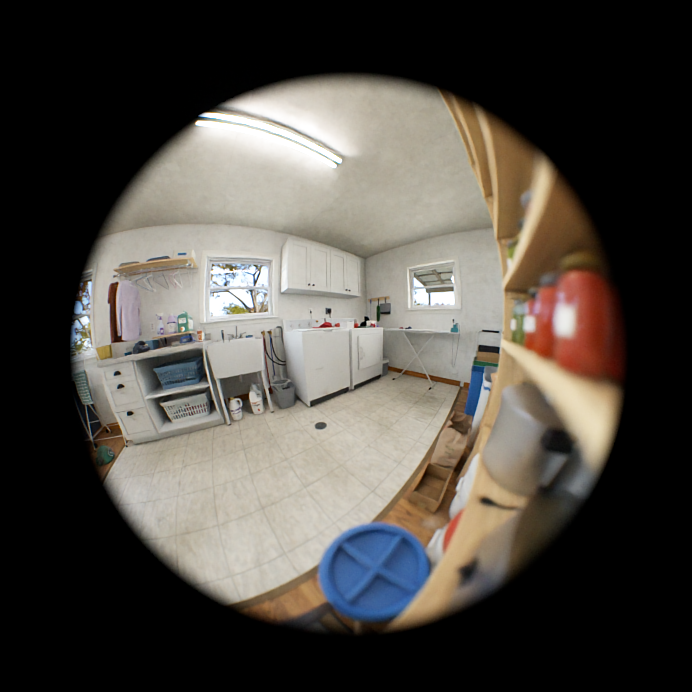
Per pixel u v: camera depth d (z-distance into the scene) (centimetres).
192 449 77.2
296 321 208.0
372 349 230.7
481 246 140.4
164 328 98.4
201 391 137.7
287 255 170.5
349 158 67.2
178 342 106.8
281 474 80.1
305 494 67.3
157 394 71.0
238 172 56.3
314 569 24.8
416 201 117.7
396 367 298.4
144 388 61.5
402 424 136.4
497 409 48.4
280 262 191.4
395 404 176.2
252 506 51.6
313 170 78.4
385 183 96.9
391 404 177.0
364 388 228.5
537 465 14.7
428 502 51.0
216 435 104.0
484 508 18.9
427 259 210.7
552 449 11.2
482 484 26.4
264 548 29.9
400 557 17.9
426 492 62.7
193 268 109.9
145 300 73.2
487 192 27.5
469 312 180.8
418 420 139.5
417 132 32.7
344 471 87.0
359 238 221.5
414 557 16.9
